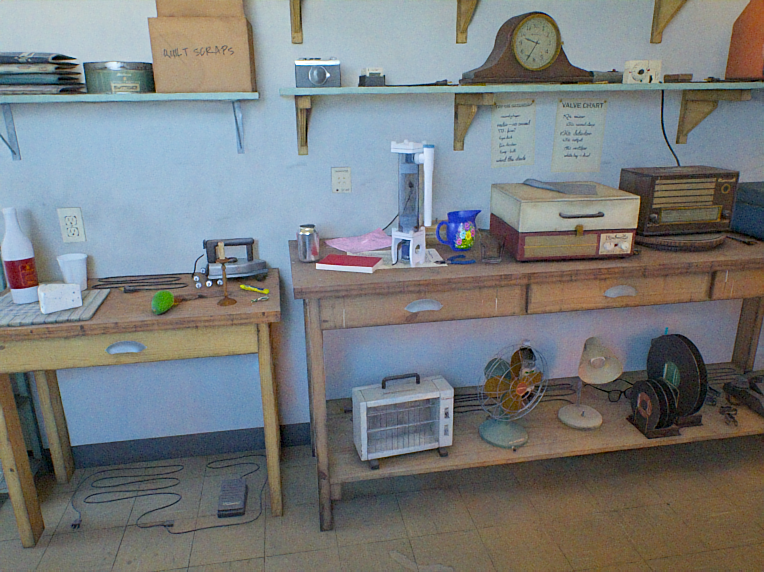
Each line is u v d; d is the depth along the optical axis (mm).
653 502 2077
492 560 1831
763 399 2237
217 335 1774
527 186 2006
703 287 1895
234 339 1787
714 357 2665
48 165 1959
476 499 2104
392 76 2056
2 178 1948
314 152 2091
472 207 2253
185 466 2311
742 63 2028
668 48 2191
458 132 2122
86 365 1735
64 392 2206
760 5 1933
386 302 1726
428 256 1927
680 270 1835
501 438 2064
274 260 2186
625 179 2044
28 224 2005
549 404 2331
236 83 1736
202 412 2326
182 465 2309
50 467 2286
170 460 2350
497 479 2210
